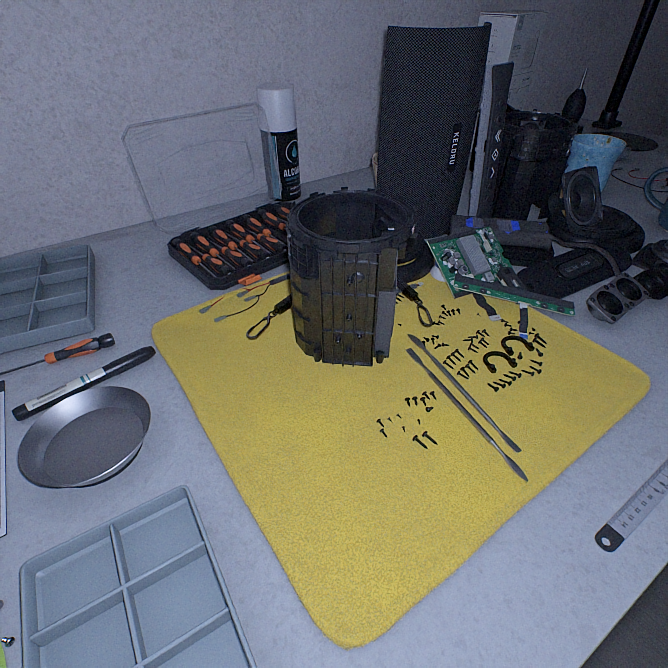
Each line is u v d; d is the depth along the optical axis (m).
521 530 0.322
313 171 0.885
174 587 0.290
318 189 0.846
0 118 0.570
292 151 0.751
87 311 0.501
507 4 0.932
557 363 0.455
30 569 0.289
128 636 0.268
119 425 0.389
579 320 0.518
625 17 1.177
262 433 0.387
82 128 0.626
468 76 0.542
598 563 0.303
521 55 0.891
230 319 0.518
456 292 0.541
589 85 1.252
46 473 0.351
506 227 0.616
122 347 0.485
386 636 0.271
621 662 0.858
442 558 0.302
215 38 0.659
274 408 0.410
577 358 0.461
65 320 0.517
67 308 0.536
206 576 0.295
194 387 0.432
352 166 0.933
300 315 0.437
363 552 0.307
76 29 0.565
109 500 0.343
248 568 0.302
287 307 0.520
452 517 0.326
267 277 0.597
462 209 0.768
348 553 0.306
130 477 0.358
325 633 0.269
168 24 0.617
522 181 0.670
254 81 0.725
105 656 0.260
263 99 0.694
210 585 0.290
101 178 0.675
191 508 0.331
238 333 0.497
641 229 0.658
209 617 0.276
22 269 0.610
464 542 0.310
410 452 0.371
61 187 0.651
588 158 0.769
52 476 0.350
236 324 0.510
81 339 0.497
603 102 1.339
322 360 0.453
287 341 0.485
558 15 1.034
